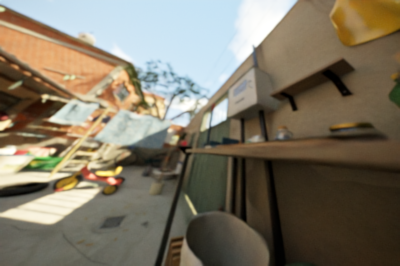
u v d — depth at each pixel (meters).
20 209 0.820
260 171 0.540
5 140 2.508
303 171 0.384
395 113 0.265
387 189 0.238
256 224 0.469
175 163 2.839
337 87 0.378
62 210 0.861
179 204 1.170
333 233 0.280
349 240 0.257
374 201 0.246
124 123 2.213
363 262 0.233
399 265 0.202
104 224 0.761
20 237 0.597
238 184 0.647
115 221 0.803
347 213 0.272
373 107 0.298
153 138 2.317
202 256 0.363
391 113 0.269
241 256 0.352
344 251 0.257
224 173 0.809
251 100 0.581
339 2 0.464
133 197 1.217
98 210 0.912
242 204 0.491
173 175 2.248
